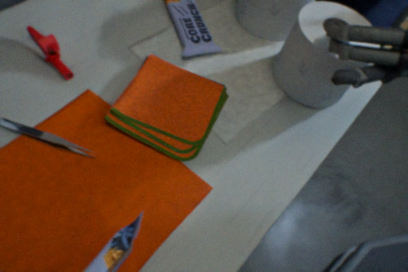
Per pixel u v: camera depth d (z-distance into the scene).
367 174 1.563
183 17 0.552
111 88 0.474
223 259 0.381
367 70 0.389
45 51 0.452
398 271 1.062
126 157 0.423
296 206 1.412
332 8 0.502
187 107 0.464
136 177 0.412
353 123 1.711
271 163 0.459
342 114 0.529
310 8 0.492
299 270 1.277
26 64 0.469
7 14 0.509
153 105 0.456
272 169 0.454
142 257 0.366
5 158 0.394
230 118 0.484
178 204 0.404
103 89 0.471
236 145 0.463
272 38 0.580
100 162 0.414
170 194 0.409
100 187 0.398
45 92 0.451
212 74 0.522
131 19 0.552
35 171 0.393
